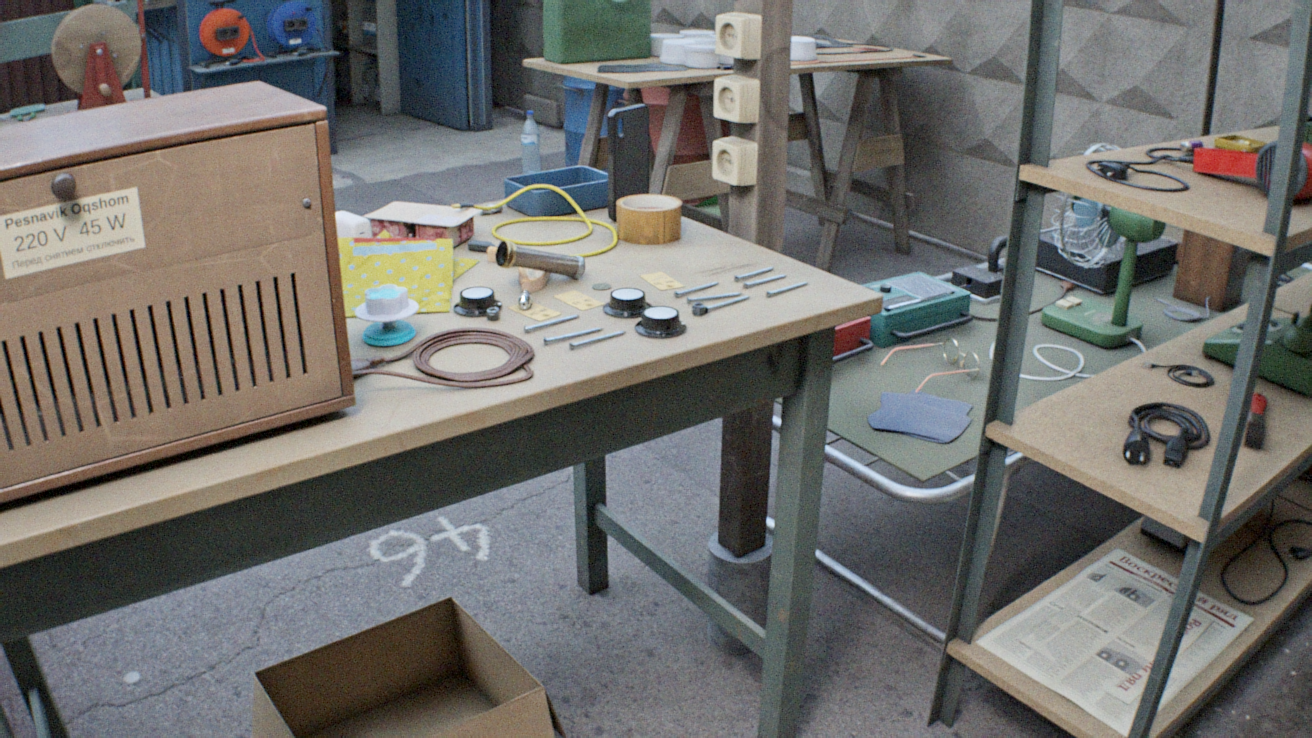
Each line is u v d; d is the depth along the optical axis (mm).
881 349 1982
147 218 765
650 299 1238
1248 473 1254
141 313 787
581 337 1128
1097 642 1517
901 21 3811
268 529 935
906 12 3784
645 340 1122
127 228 757
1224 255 2169
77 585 829
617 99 4677
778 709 1517
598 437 1142
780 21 1394
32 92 6537
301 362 892
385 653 1614
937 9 3648
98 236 744
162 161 757
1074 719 1370
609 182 1505
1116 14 3066
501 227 1509
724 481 1708
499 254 1239
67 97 6717
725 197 3277
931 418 1701
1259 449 1315
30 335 733
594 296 1245
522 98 6346
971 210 3785
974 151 3692
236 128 786
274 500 929
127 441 813
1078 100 3277
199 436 854
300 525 955
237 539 918
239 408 869
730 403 1247
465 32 5943
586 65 3138
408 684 1665
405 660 1645
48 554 753
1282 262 1014
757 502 1704
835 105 4206
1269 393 1485
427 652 1670
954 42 3628
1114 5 3058
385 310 1089
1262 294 1032
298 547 961
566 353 1088
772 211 1505
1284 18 2569
